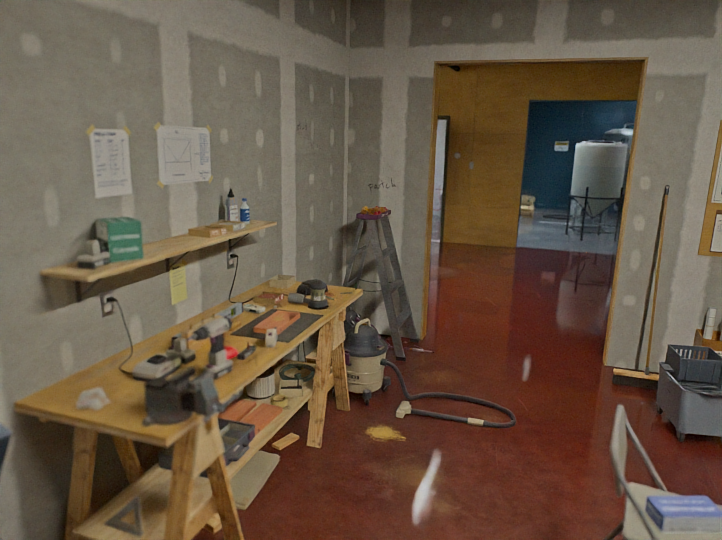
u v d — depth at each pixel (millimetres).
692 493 3052
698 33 4034
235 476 3014
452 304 6373
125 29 2423
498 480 3129
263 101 3585
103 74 2333
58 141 2158
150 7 2551
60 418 2010
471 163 9621
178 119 2814
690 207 4292
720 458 3396
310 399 3429
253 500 2913
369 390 3928
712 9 3976
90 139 2302
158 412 1953
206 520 2437
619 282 4577
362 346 3910
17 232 2031
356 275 5331
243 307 3175
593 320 5923
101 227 2294
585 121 13548
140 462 2802
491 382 4374
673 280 4442
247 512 2820
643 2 4102
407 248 5106
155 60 2617
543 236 10897
